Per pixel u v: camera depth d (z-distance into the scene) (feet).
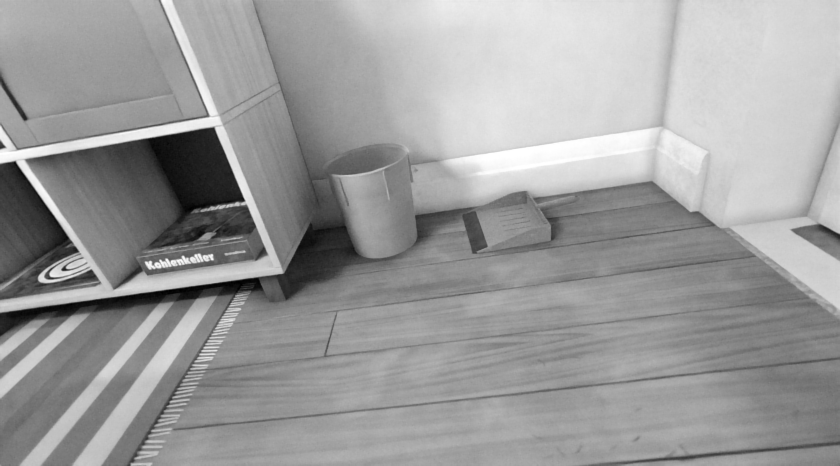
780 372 2.223
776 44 2.741
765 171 3.195
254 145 3.122
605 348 2.561
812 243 3.086
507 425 2.222
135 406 2.758
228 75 2.877
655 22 3.688
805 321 2.486
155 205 4.026
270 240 3.172
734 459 1.887
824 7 2.632
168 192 4.236
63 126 2.727
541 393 2.359
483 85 3.966
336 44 3.784
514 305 3.046
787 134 3.047
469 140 4.239
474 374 2.557
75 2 2.387
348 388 2.624
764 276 2.873
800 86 2.876
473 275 3.451
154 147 4.092
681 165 3.781
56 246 4.490
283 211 3.482
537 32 3.731
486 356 2.667
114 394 2.890
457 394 2.449
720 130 3.283
